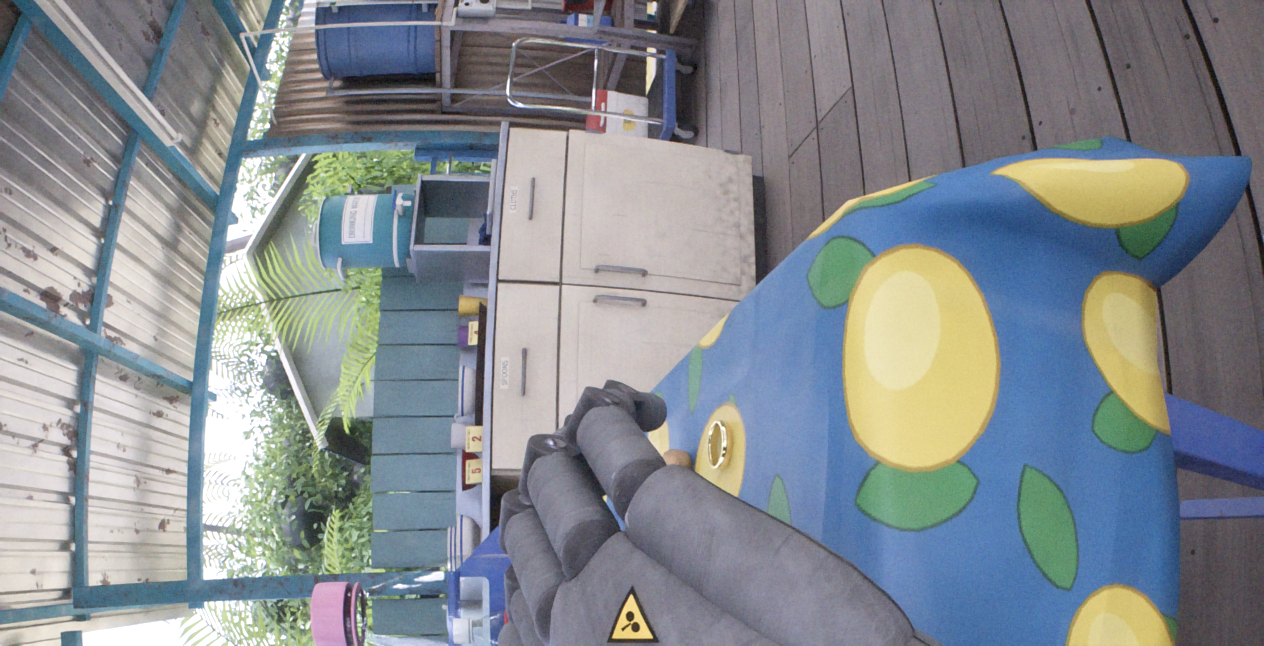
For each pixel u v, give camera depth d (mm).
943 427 201
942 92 1047
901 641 121
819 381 224
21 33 984
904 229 192
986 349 203
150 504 2631
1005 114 907
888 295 194
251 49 2448
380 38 2267
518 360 1719
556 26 2293
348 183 6813
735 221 1834
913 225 193
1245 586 648
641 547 139
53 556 1925
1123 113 684
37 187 1428
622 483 139
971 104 981
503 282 1698
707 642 131
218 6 2031
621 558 141
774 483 266
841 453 213
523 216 1669
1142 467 219
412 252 1804
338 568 8308
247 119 2554
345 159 6212
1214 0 457
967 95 984
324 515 14976
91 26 1326
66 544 2028
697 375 354
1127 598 221
